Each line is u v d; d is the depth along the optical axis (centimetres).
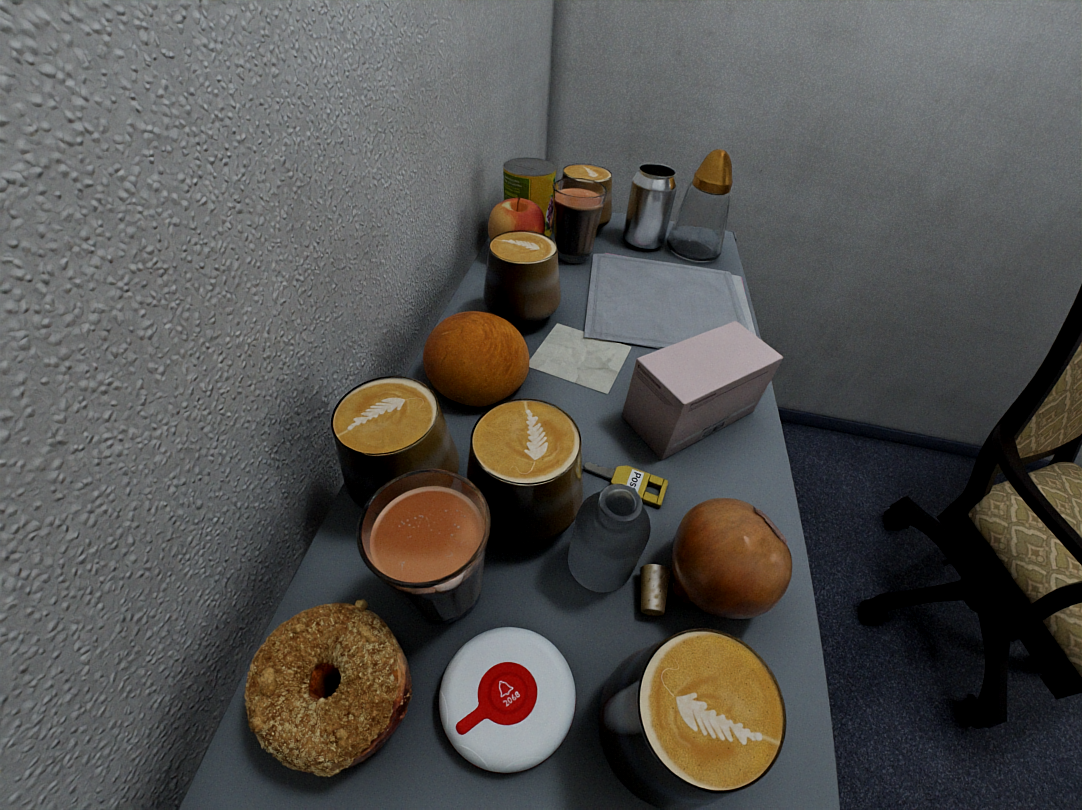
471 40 50.3
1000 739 93.3
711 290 60.4
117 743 19.6
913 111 88.2
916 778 88.8
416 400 31.8
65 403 16.0
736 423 44.3
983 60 76.9
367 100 33.2
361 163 34.6
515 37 67.2
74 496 16.9
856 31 80.2
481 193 67.2
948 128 88.4
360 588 31.3
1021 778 87.2
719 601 27.1
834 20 79.9
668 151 108.0
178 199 19.5
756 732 19.1
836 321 132.7
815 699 27.6
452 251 59.9
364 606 25.7
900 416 154.2
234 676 29.2
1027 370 128.0
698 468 40.3
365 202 36.5
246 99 21.9
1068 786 85.7
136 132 16.5
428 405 31.6
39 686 15.6
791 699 27.6
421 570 23.7
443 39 43.2
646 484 38.2
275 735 20.3
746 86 93.7
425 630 29.7
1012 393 135.7
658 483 38.3
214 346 23.9
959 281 114.0
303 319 31.6
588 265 63.2
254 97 22.4
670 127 103.8
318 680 24.2
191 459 23.5
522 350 43.0
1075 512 82.0
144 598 21.2
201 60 18.5
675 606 31.8
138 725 21.0
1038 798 84.3
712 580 27.0
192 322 22.0
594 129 107.5
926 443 159.4
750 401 43.0
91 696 18.1
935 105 85.9
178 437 22.4
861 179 102.2
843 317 131.2
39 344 14.6
